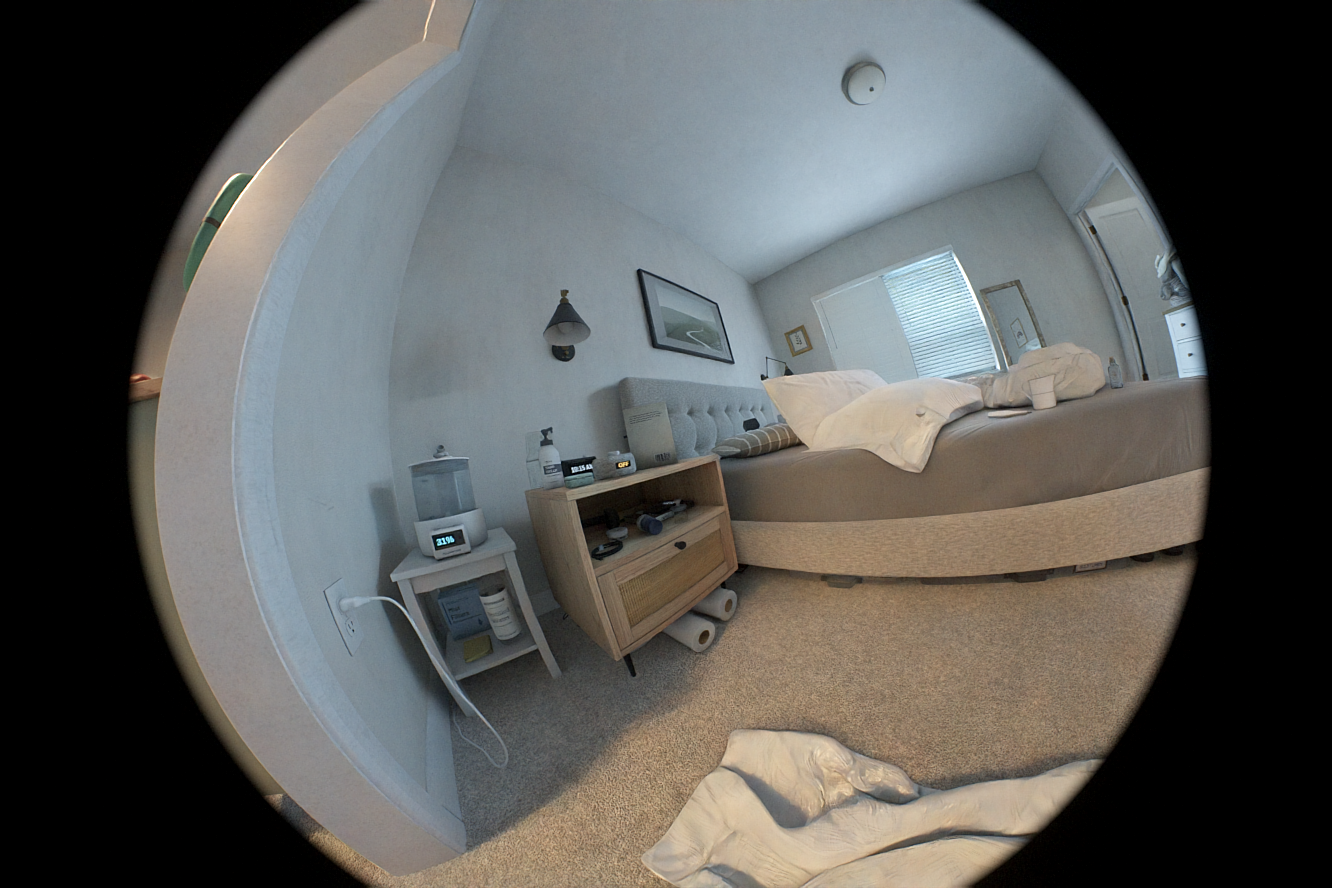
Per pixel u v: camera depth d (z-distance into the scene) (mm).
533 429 971
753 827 99
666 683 455
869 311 2218
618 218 1529
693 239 2188
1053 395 240
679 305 1785
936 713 161
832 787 133
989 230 949
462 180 735
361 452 368
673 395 1397
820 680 355
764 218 1926
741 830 104
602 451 1182
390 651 241
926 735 137
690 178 1432
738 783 171
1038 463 243
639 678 481
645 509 858
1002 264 980
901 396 575
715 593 695
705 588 661
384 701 147
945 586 427
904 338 2002
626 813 150
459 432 764
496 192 882
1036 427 247
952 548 366
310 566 132
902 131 688
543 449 602
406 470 612
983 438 354
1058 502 188
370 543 331
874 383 1108
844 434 759
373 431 451
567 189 1228
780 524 745
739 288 2779
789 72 519
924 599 431
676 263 1925
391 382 597
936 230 1376
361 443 372
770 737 239
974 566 319
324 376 218
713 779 191
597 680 480
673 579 595
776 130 969
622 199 1556
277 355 96
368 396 422
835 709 273
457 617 488
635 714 369
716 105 809
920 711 182
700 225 1994
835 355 2616
